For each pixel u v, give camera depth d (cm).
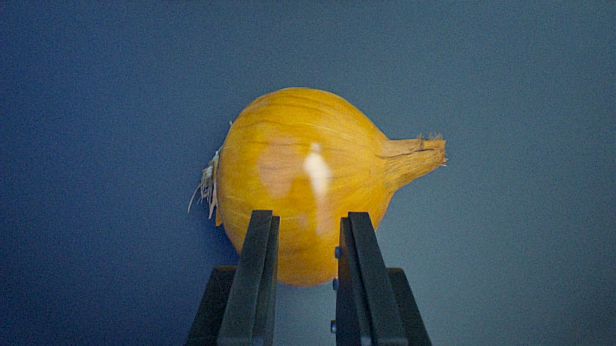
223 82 21.3
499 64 26.2
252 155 13.0
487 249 18.6
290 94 15.1
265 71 22.3
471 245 18.6
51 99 18.9
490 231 19.2
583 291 18.4
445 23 27.6
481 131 22.7
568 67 27.4
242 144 13.6
